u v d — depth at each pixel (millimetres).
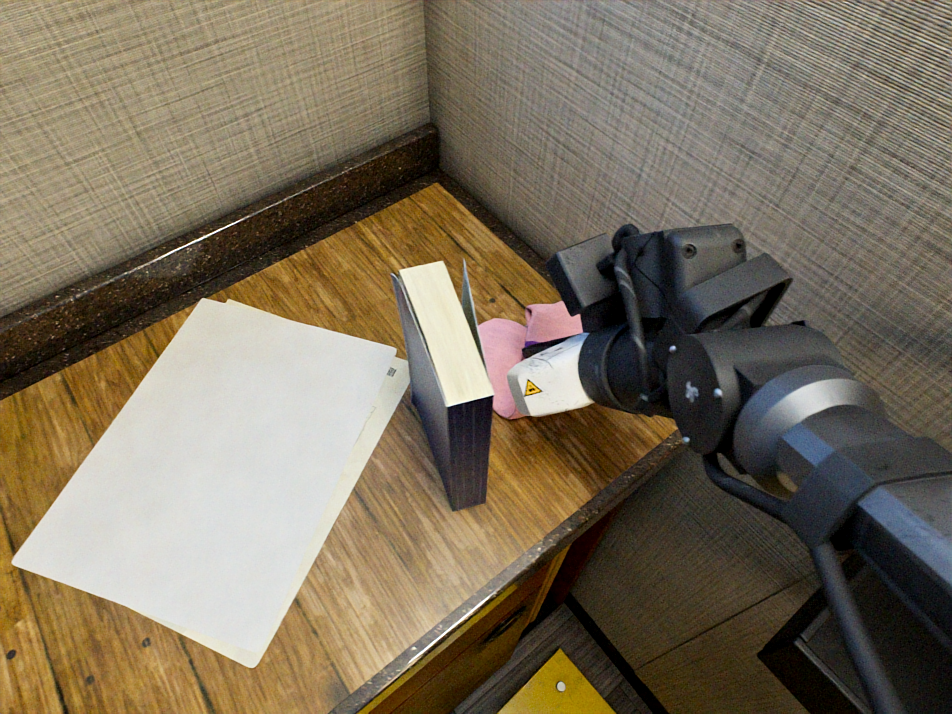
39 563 470
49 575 465
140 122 508
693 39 380
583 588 1144
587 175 528
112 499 499
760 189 396
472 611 451
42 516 493
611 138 482
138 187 544
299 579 463
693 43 382
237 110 553
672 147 437
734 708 858
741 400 249
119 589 458
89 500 499
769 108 363
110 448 525
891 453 197
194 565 468
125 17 451
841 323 398
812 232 382
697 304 295
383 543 478
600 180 518
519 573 466
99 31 447
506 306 614
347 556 473
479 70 578
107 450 524
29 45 427
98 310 579
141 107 500
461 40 577
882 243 350
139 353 583
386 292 625
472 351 367
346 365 573
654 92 425
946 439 380
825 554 192
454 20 570
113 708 416
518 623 790
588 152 512
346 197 677
